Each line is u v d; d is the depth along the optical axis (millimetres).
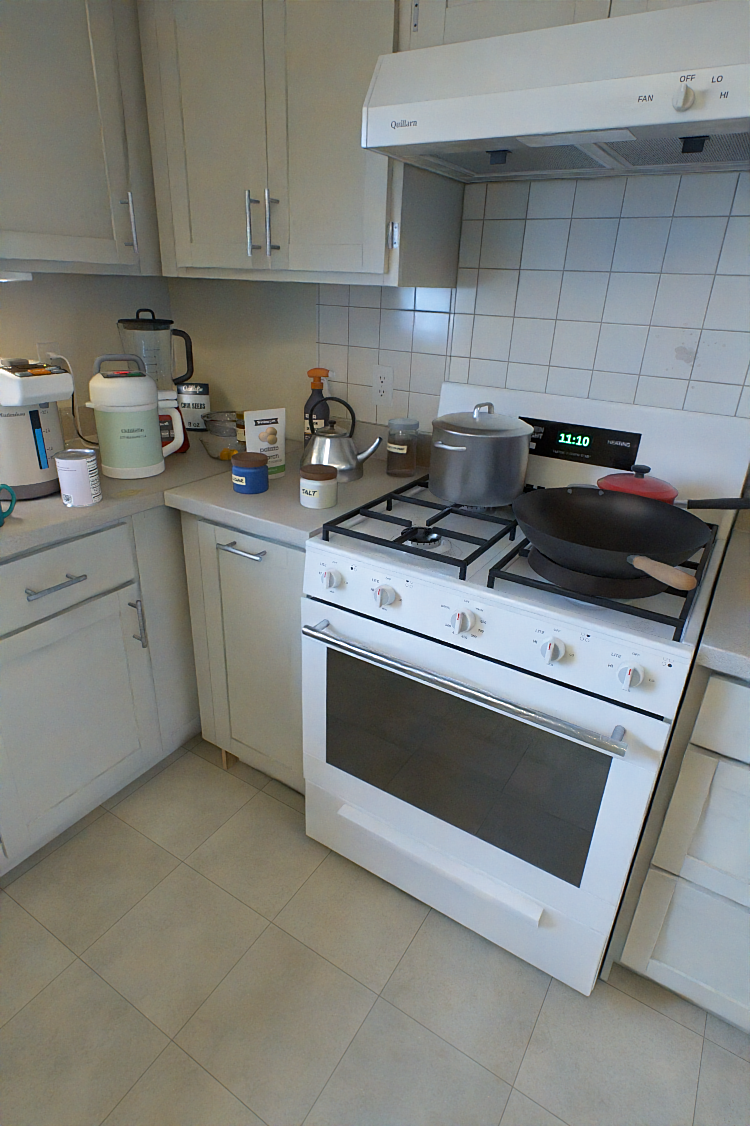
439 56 1065
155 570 1658
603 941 1227
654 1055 1259
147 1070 1204
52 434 1447
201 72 1451
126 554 1536
